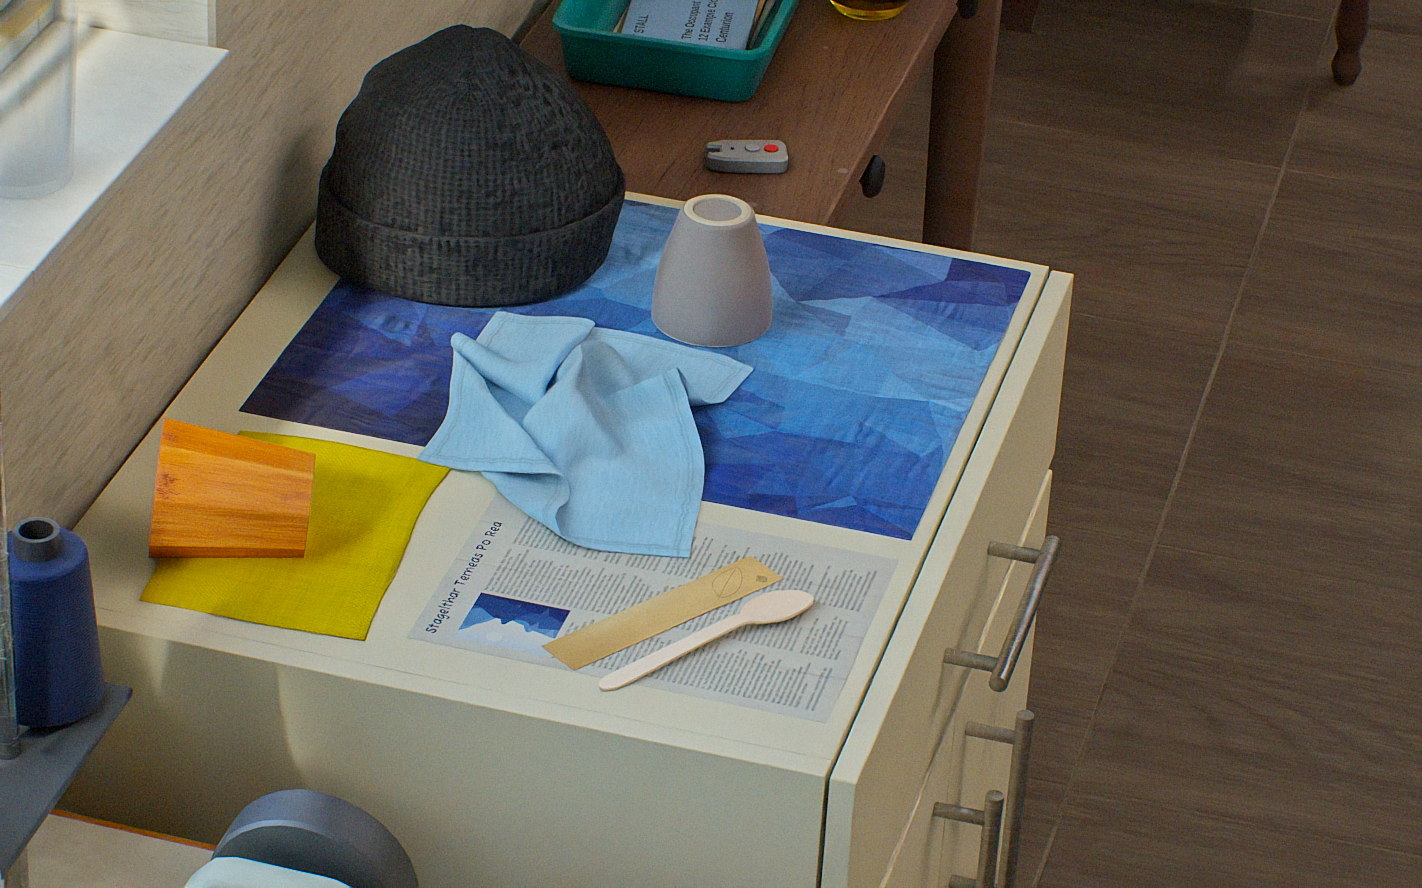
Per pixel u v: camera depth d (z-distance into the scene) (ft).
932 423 8.294
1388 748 12.219
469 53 8.512
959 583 8.026
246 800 7.644
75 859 7.433
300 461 7.680
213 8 8.136
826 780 7.251
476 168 8.457
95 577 7.661
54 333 7.607
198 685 7.532
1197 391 14.017
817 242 8.939
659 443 8.152
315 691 7.459
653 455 8.125
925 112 15.774
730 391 8.357
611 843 7.445
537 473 8.030
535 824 7.473
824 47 10.251
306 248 8.812
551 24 10.291
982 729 8.513
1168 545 13.153
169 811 7.715
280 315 8.554
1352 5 15.975
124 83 8.005
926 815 8.190
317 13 8.775
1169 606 12.841
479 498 7.970
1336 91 16.128
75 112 7.887
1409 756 12.188
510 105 8.492
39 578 6.807
